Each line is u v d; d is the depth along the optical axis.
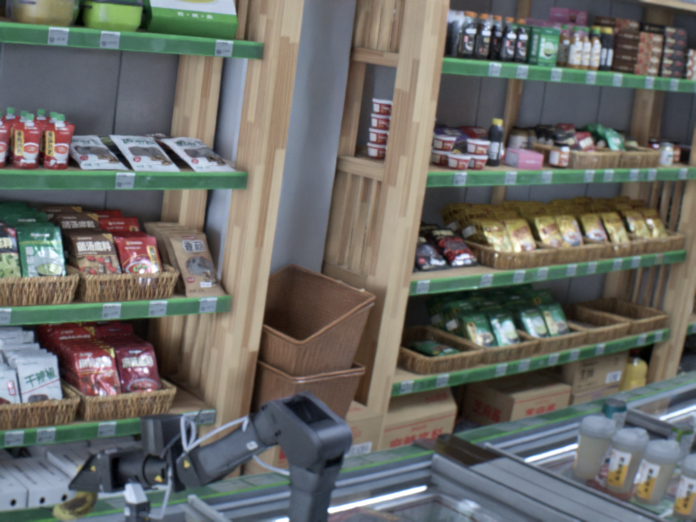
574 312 5.028
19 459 3.451
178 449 1.822
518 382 4.664
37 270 3.252
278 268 3.986
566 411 2.947
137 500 1.870
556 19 4.661
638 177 4.589
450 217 4.505
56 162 3.199
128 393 3.463
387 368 3.903
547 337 4.543
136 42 3.254
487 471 2.476
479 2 4.582
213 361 3.607
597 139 4.703
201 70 3.787
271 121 3.493
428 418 4.151
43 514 2.109
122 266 3.441
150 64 3.826
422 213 4.566
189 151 3.539
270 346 3.630
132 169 3.354
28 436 3.238
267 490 2.333
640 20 5.189
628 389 4.888
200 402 3.628
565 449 2.820
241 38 3.675
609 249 4.570
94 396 3.396
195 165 3.457
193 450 1.784
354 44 4.106
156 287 3.403
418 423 4.122
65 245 3.439
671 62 4.642
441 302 4.545
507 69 4.054
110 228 3.545
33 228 3.307
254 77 3.512
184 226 3.717
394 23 3.935
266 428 1.670
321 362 3.576
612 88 5.130
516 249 4.376
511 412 4.460
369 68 4.317
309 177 4.001
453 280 4.056
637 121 5.197
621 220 4.898
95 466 1.899
